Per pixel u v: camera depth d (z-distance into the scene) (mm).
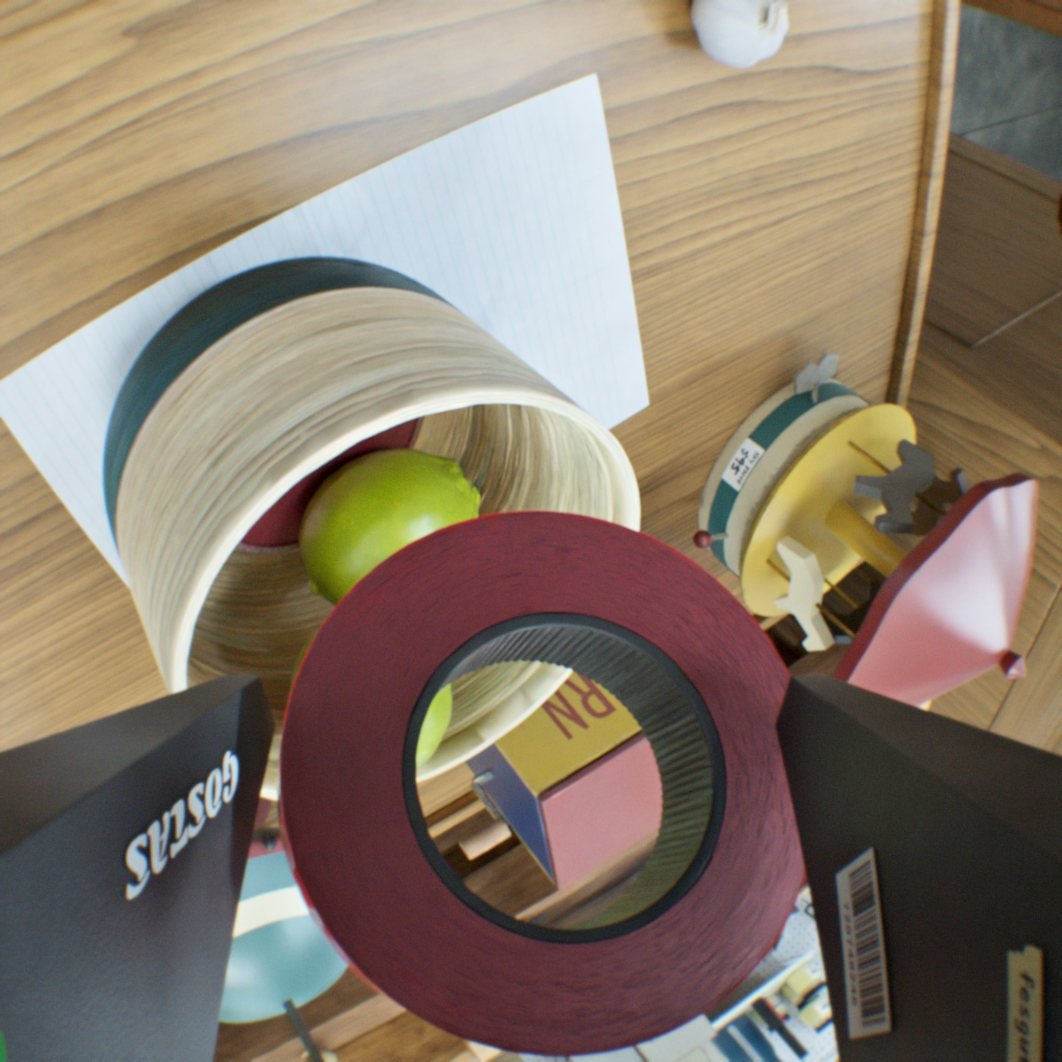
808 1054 2290
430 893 106
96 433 351
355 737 112
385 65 326
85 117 273
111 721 91
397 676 116
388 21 314
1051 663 784
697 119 426
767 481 577
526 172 393
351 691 114
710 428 583
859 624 630
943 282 856
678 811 132
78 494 362
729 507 599
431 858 108
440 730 317
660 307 493
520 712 361
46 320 311
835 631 629
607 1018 105
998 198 990
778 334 565
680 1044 2263
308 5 293
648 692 136
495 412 383
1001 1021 54
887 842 82
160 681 450
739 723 127
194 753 93
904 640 496
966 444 775
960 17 1549
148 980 74
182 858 87
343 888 103
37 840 58
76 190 288
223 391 262
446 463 343
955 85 1670
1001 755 76
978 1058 56
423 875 107
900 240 580
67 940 60
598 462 317
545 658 140
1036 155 2009
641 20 372
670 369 528
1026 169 1053
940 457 814
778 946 2780
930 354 772
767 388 593
